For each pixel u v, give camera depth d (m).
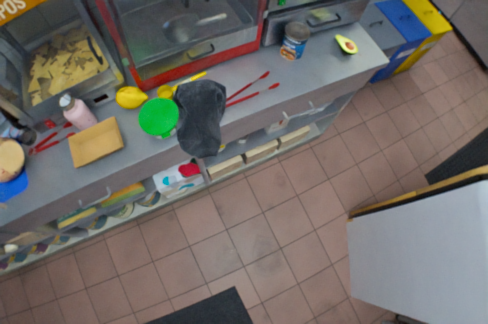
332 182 1.718
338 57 0.938
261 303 1.468
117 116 0.826
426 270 0.850
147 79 0.793
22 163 0.700
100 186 0.836
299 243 1.588
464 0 1.968
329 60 0.930
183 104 0.762
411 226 0.972
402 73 2.049
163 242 1.559
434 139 1.861
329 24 0.938
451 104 1.985
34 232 0.963
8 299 1.354
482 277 0.580
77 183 0.751
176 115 0.747
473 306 0.592
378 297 1.177
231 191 1.676
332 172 1.739
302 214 1.646
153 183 1.247
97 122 0.806
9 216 0.703
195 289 1.480
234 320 1.425
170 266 1.516
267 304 1.467
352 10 0.903
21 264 1.356
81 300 1.409
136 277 1.482
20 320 1.318
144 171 0.901
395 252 1.074
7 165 0.646
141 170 0.880
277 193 1.682
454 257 0.713
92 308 1.400
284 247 1.578
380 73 1.825
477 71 2.158
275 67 0.906
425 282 0.846
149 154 0.790
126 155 0.786
